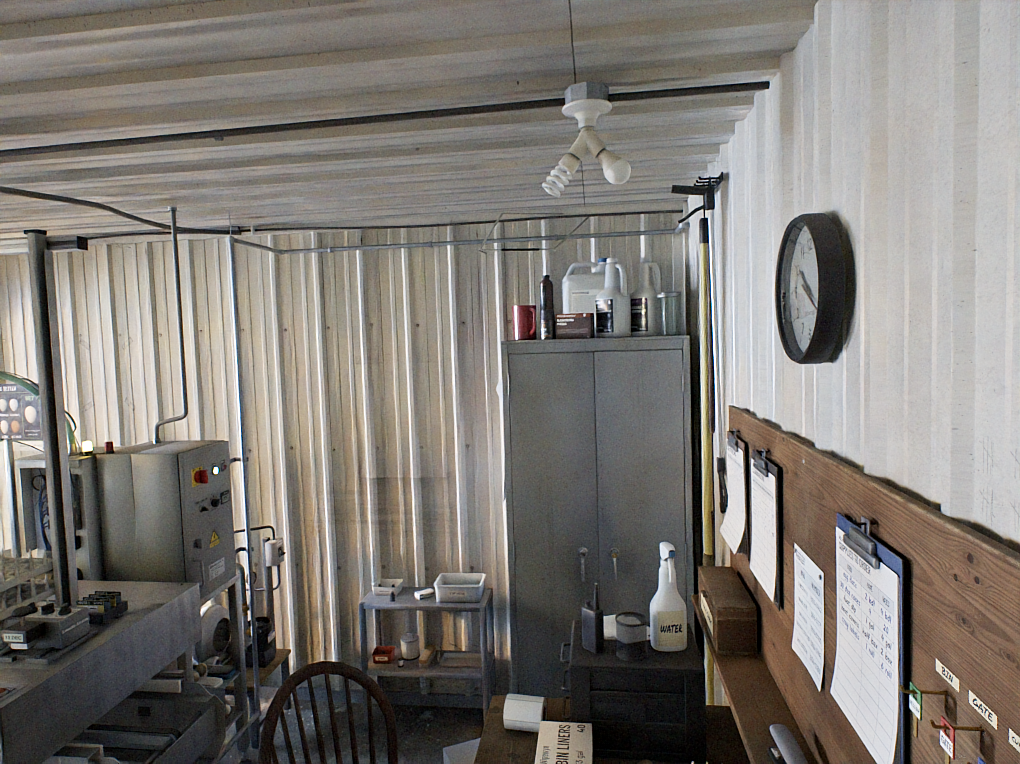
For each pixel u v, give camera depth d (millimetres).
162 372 3394
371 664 3127
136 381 3417
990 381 724
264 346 3304
